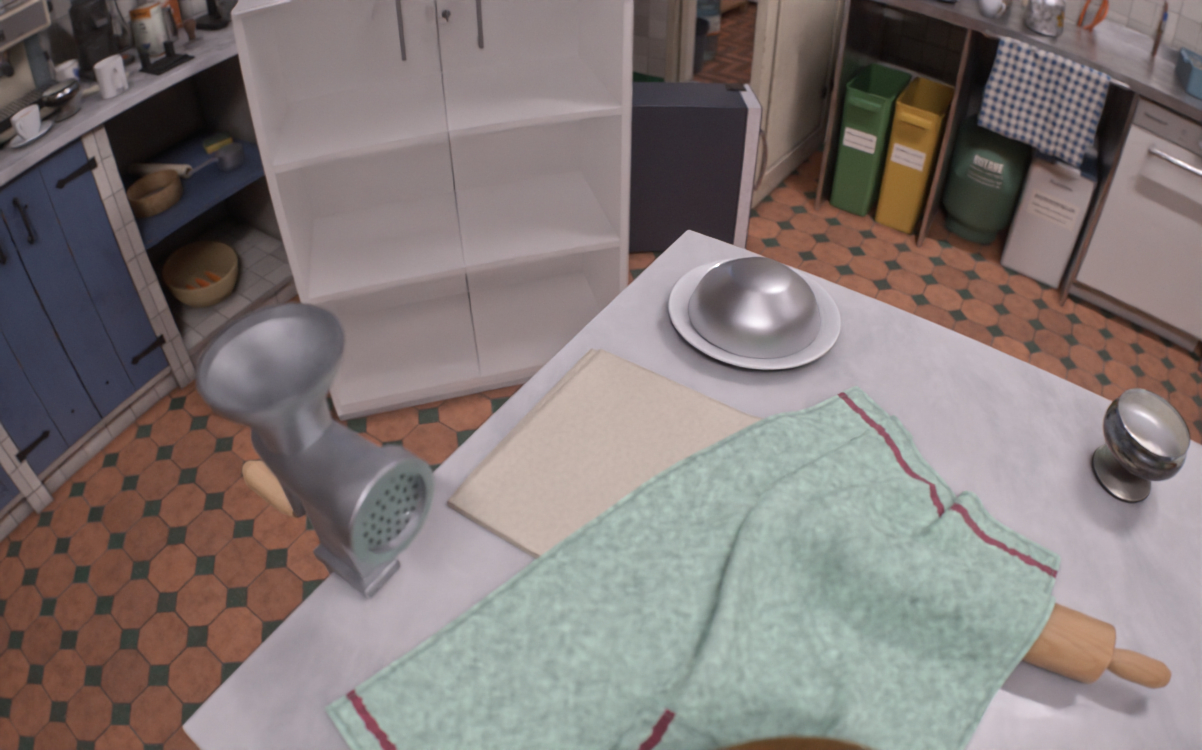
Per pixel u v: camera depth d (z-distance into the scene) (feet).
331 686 1.725
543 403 2.461
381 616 1.893
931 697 1.691
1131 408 2.237
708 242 3.215
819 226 8.620
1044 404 2.498
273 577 5.055
